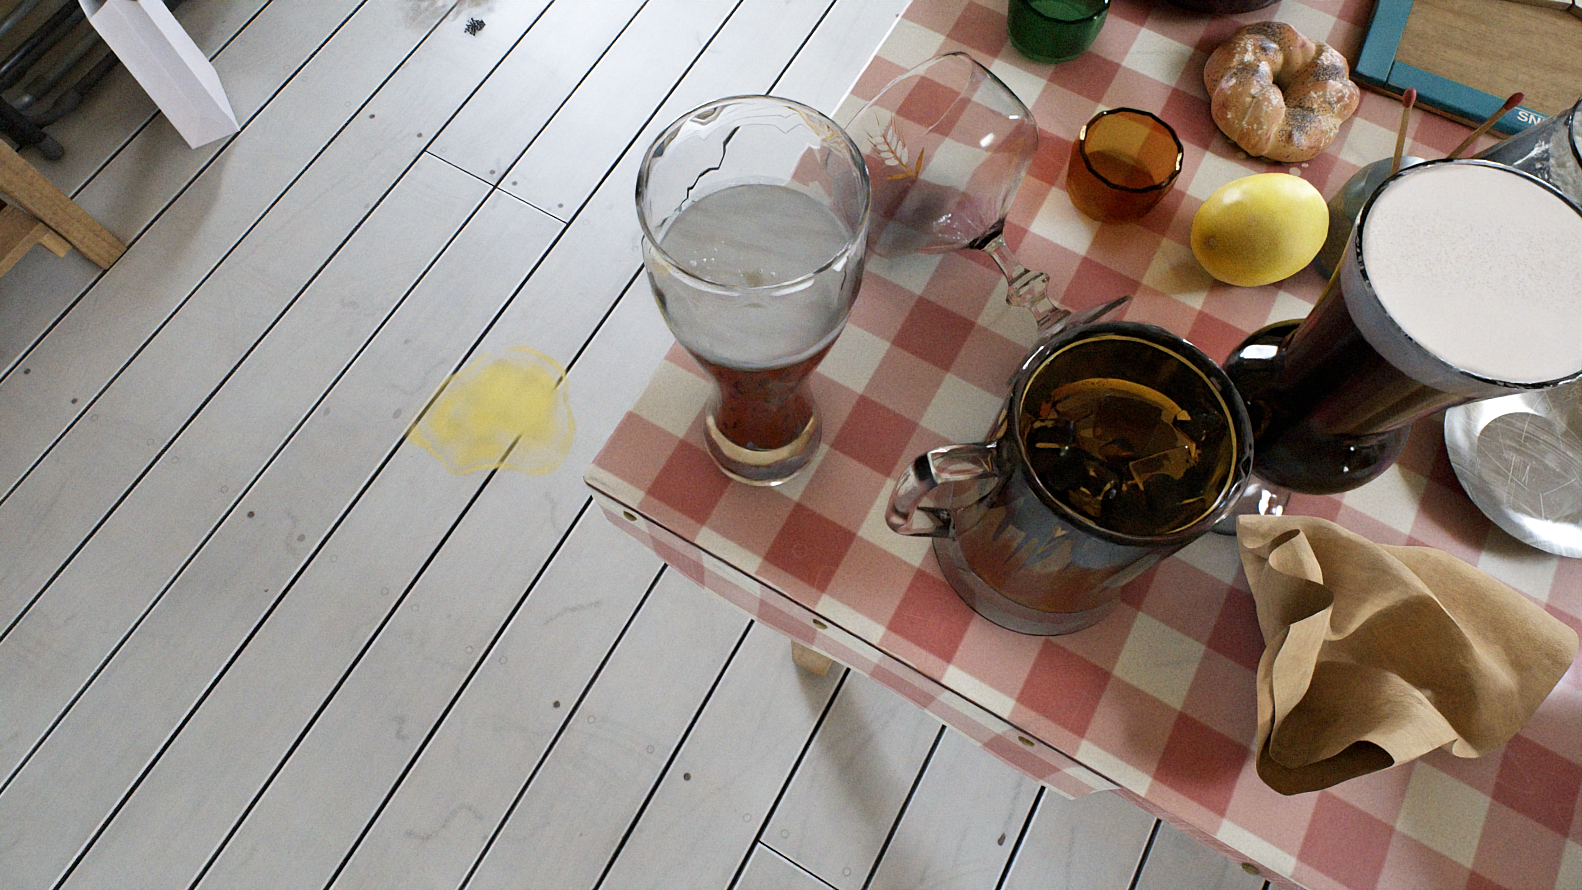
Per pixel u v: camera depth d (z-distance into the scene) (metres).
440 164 1.465
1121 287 0.534
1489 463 0.496
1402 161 0.499
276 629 1.208
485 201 1.442
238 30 1.558
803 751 1.175
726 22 1.581
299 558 1.241
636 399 0.508
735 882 1.108
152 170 1.457
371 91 1.515
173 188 1.446
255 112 1.499
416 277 1.393
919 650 0.461
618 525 0.549
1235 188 0.496
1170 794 0.438
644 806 1.146
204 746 1.156
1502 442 0.500
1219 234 0.497
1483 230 0.314
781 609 0.502
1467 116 0.571
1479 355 0.298
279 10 1.573
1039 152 0.567
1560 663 0.435
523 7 1.579
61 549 1.243
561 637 1.207
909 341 0.521
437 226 1.425
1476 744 0.428
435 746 1.158
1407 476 0.495
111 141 1.476
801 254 0.355
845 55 1.548
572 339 1.358
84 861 1.109
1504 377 0.295
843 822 1.131
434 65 1.534
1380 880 0.426
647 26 1.566
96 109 1.498
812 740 1.165
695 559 0.509
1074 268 0.539
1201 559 0.478
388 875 1.107
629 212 1.436
